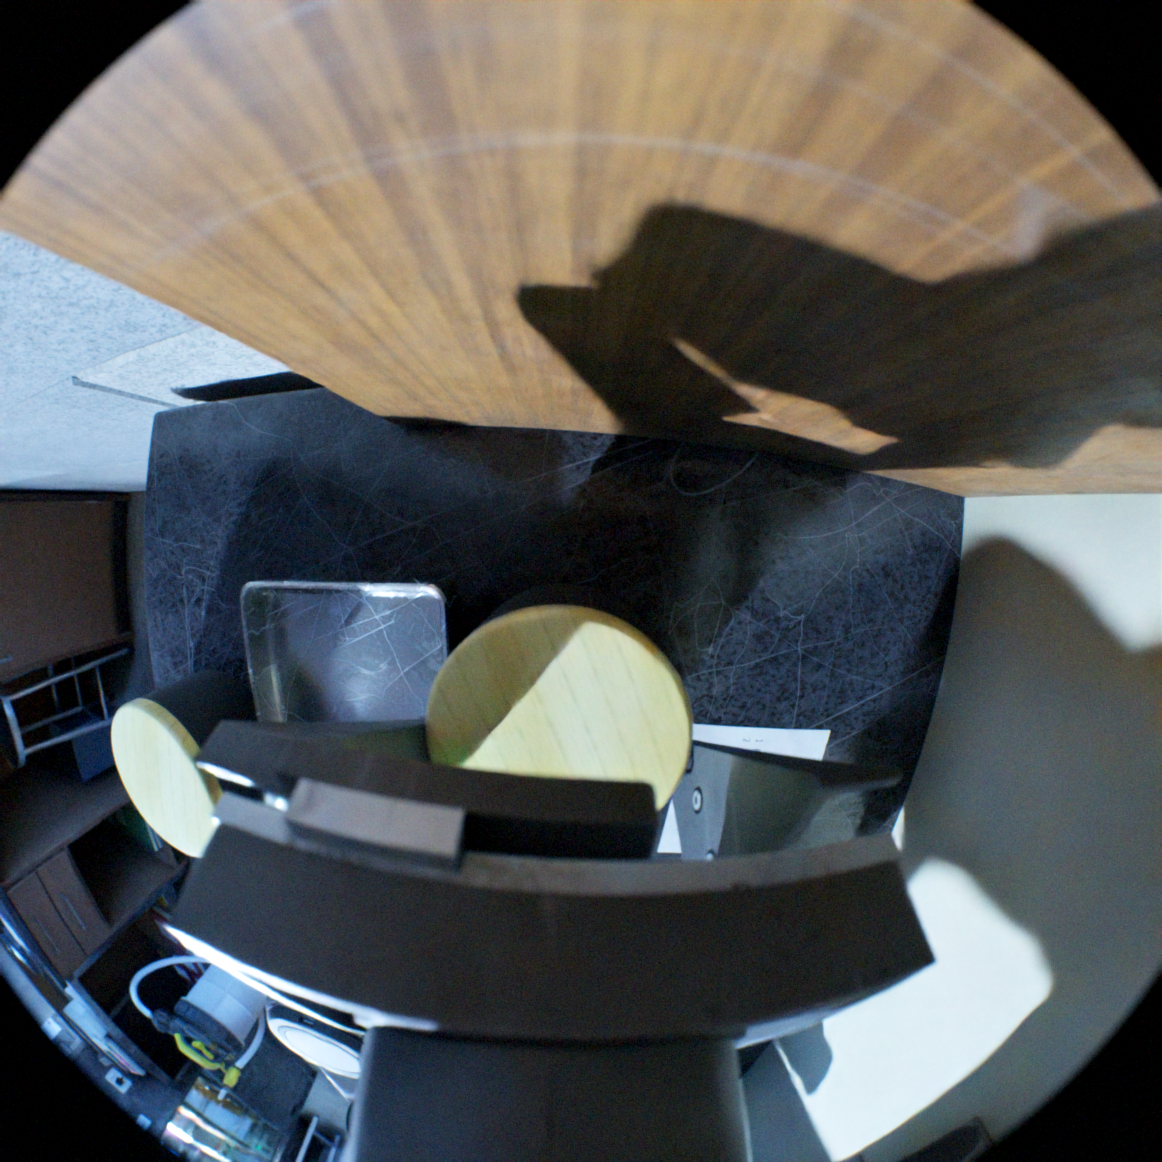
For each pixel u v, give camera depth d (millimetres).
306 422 171
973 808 143
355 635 178
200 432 170
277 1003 176
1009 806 121
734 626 183
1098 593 93
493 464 175
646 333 77
